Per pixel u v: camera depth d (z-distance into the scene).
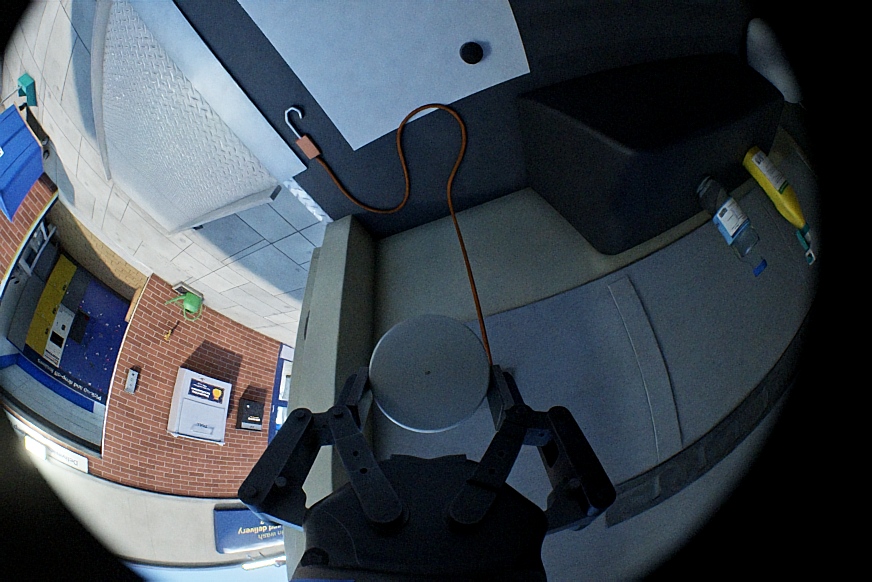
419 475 0.063
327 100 0.417
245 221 1.452
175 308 2.139
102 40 0.198
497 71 0.376
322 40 0.332
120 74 0.307
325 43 0.337
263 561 0.896
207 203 0.780
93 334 1.870
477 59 0.352
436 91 0.412
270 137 0.458
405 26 0.322
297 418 0.091
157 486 0.785
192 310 2.140
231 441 1.960
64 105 0.493
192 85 0.342
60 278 1.498
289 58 0.348
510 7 0.283
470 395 0.113
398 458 0.072
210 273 1.948
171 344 1.916
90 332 1.802
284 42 0.325
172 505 0.749
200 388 1.838
